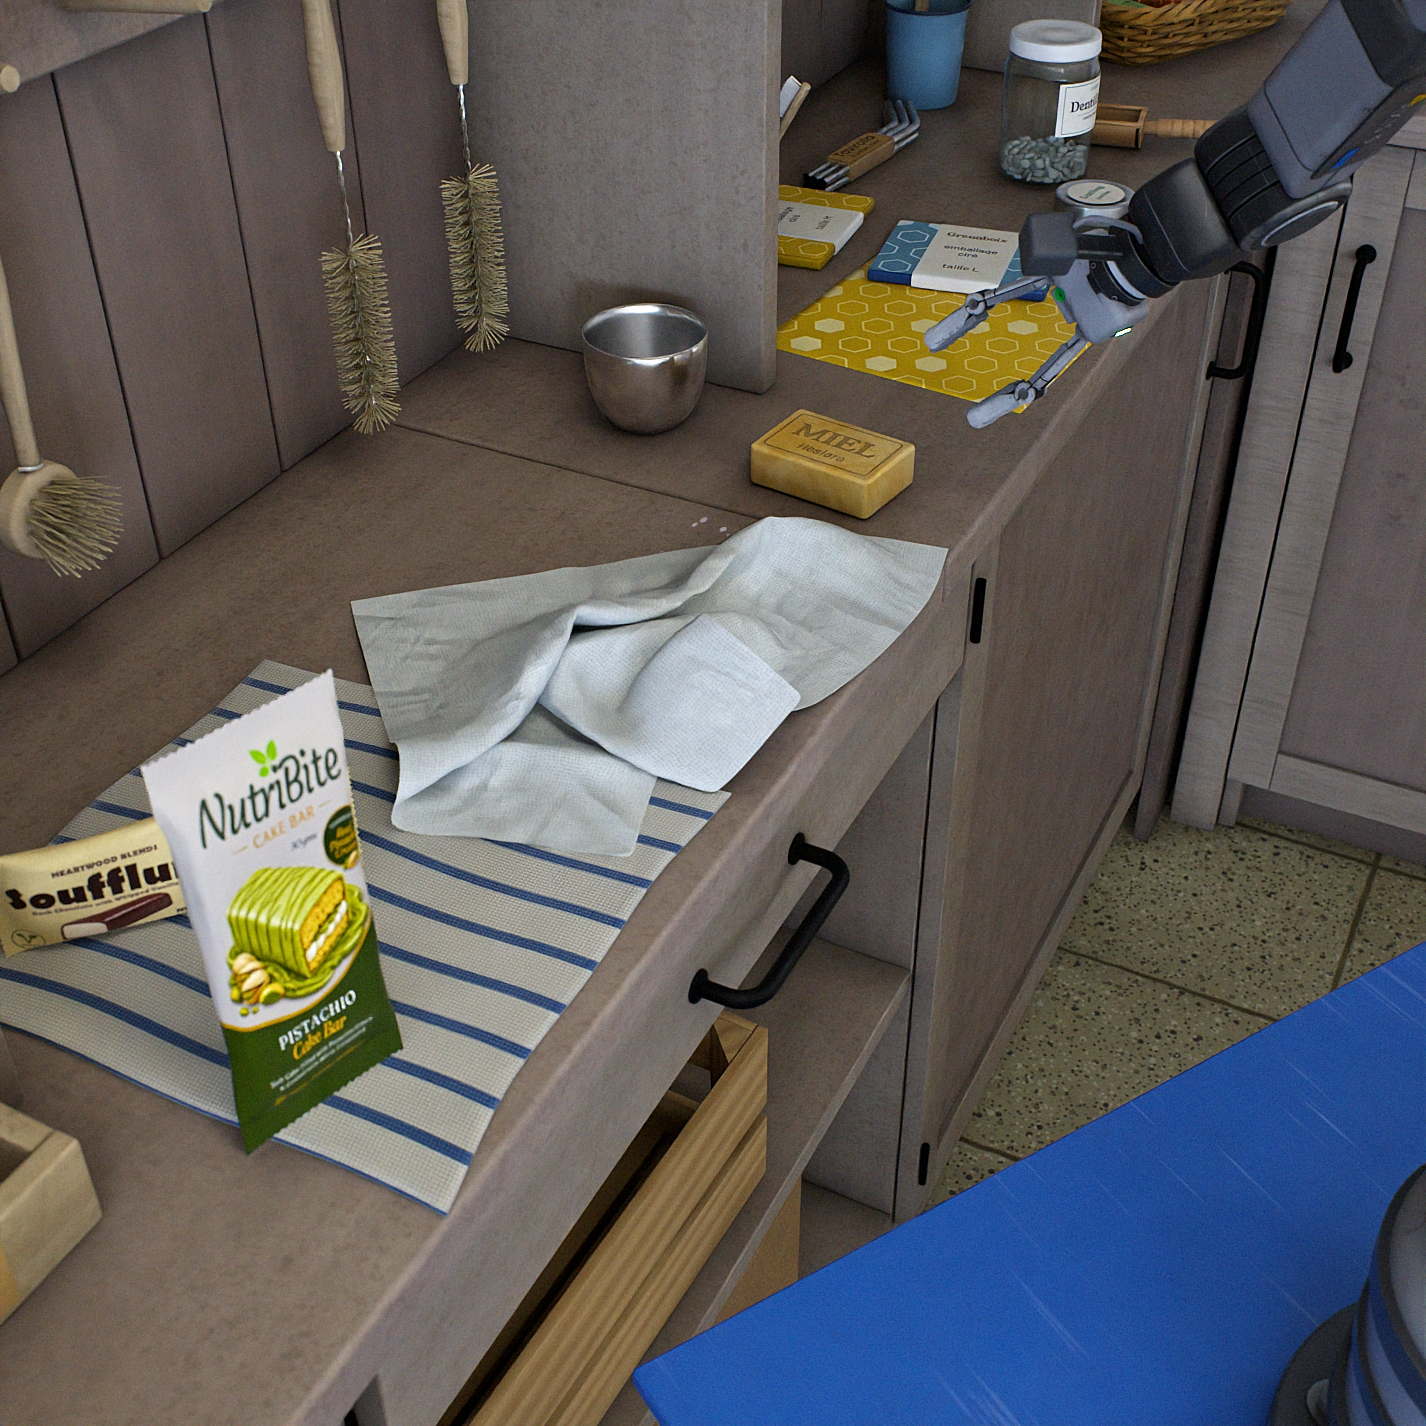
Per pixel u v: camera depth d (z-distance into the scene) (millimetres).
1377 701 2003
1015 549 1325
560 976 788
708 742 882
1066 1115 1852
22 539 870
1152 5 1792
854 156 1515
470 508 1104
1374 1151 945
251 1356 643
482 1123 724
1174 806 2201
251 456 1104
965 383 1227
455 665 966
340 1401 647
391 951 802
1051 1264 892
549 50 1146
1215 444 1862
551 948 802
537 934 809
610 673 938
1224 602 2016
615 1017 782
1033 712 1532
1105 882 2128
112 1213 693
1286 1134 954
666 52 1109
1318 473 1882
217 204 1017
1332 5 755
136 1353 645
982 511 1096
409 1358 756
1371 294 1757
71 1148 661
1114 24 1716
